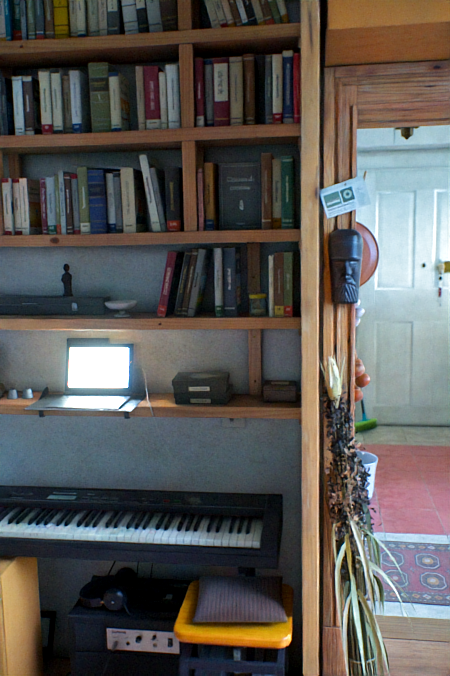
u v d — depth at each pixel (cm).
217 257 217.4
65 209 222.0
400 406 564.8
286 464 243.8
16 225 226.7
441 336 551.7
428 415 562.6
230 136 209.3
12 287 247.9
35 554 211.1
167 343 243.0
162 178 225.1
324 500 240.7
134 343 244.7
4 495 232.3
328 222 225.7
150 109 213.2
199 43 207.7
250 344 236.0
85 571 261.6
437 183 533.6
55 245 222.4
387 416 567.5
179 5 205.8
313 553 186.3
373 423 560.8
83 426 252.4
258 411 221.5
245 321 217.5
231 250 217.8
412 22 171.4
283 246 232.0
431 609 293.8
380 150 537.2
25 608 221.8
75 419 252.4
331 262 224.5
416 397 561.7
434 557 338.6
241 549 201.4
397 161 536.8
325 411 230.4
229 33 204.6
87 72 232.1
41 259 244.7
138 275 240.6
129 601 227.3
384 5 171.7
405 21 171.6
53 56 218.8
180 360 243.3
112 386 239.5
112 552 207.3
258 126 207.6
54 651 268.8
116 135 214.1
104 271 242.1
